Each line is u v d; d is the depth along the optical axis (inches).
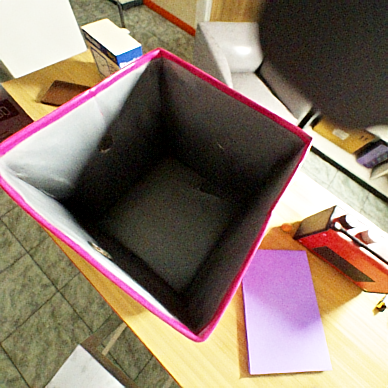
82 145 10.67
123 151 14.13
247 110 10.91
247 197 17.52
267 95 53.82
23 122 12.85
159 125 16.14
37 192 9.08
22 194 7.19
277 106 53.26
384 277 14.39
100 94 9.81
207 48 45.05
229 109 11.55
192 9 87.30
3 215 49.50
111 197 16.21
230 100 11.06
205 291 9.30
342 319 16.42
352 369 14.98
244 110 11.02
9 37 48.22
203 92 11.79
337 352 15.34
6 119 11.99
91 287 45.32
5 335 39.78
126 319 14.46
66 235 6.55
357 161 67.84
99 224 16.62
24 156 8.29
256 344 14.53
